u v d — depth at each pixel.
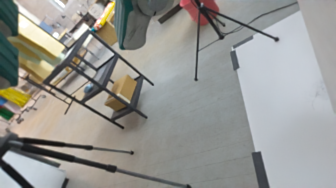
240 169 0.916
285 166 0.801
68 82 5.439
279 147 0.858
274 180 0.798
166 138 1.385
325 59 0.482
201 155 1.105
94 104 2.860
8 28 0.080
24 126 6.071
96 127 2.321
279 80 1.053
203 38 1.868
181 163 1.167
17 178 0.811
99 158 1.846
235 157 0.966
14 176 0.804
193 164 1.106
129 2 0.075
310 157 0.763
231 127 1.082
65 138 2.832
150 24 3.370
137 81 1.906
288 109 0.930
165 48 2.332
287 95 0.974
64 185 1.948
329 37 0.364
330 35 0.352
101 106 2.620
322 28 0.380
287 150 0.830
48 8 7.252
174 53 2.093
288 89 0.989
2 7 0.075
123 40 0.088
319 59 0.556
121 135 1.825
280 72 1.078
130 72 2.644
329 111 0.812
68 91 4.699
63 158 0.817
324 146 0.754
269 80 1.095
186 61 1.827
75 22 7.401
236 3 1.840
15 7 0.086
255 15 1.535
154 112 1.682
